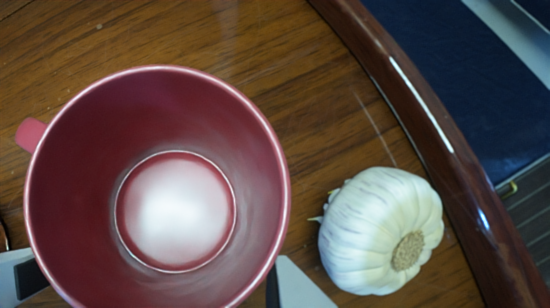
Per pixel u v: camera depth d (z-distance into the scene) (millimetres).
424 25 300
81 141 112
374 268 63
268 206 67
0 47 284
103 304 73
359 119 117
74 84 220
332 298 96
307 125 132
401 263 58
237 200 131
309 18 149
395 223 59
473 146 213
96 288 84
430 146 80
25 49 263
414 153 93
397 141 101
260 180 78
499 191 331
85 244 112
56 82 230
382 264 61
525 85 168
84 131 109
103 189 149
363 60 118
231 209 137
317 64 139
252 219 88
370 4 372
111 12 231
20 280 84
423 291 70
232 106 75
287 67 148
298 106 138
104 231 142
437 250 72
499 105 194
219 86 73
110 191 160
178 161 159
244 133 79
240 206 122
